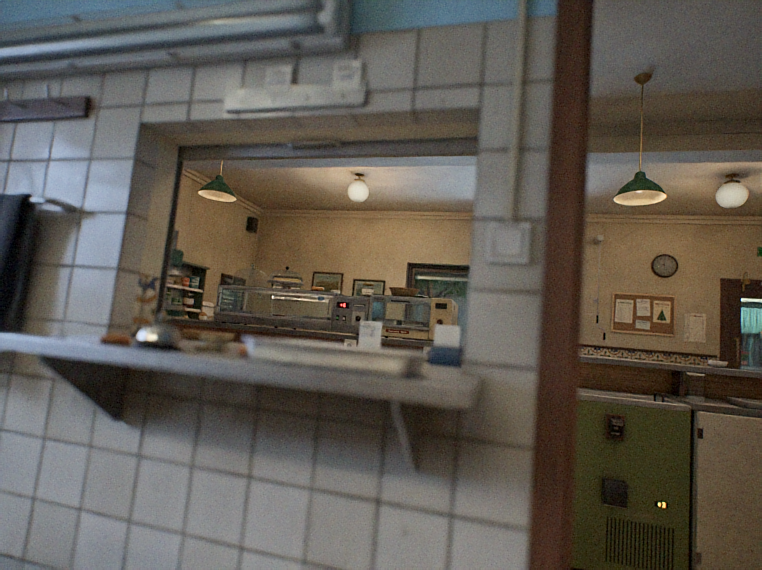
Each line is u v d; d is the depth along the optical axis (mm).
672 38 2647
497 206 952
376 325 1359
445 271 6701
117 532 1085
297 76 1120
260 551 988
